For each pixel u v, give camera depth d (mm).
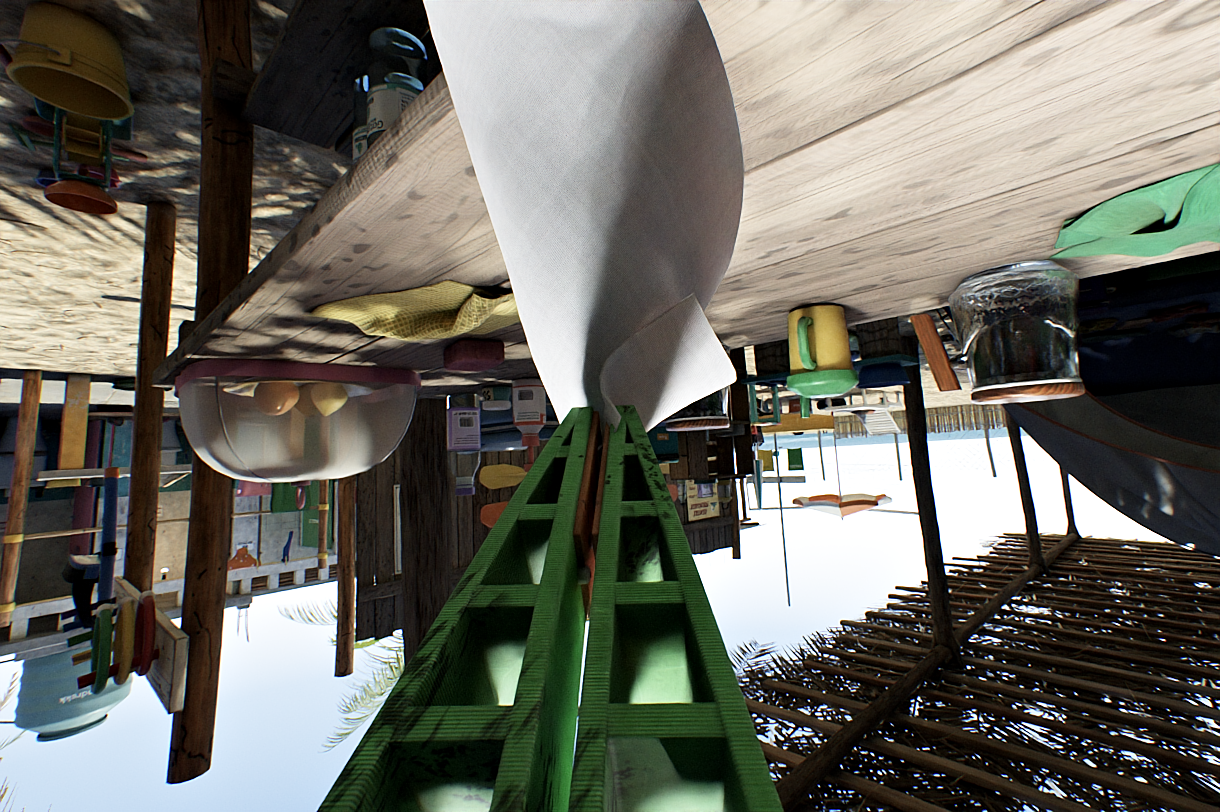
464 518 4011
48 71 1160
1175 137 316
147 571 1713
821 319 612
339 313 545
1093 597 6028
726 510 6253
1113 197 384
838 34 216
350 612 3353
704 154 118
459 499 4003
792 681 4230
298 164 1655
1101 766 3030
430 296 511
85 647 6508
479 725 53
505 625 68
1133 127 298
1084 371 4379
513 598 67
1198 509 2789
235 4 996
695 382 114
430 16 131
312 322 580
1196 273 2923
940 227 417
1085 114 282
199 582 1085
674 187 113
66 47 1088
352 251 400
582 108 106
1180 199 377
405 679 58
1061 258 509
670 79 110
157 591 6549
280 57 837
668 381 112
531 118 108
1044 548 9005
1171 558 7980
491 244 402
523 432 1035
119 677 1022
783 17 206
